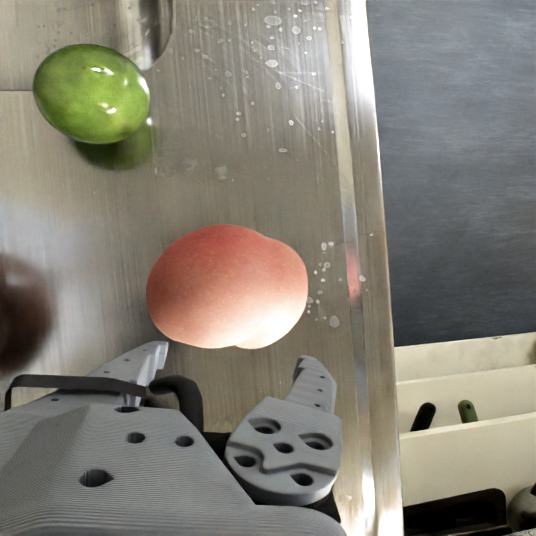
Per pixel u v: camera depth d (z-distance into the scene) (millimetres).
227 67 255
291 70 263
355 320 277
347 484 284
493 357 1264
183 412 90
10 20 385
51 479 60
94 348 248
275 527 58
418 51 1235
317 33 265
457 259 1291
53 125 206
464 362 1245
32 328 241
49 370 244
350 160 268
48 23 392
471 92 1275
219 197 258
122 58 195
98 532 54
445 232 1279
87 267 246
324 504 73
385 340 278
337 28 263
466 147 1280
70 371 246
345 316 278
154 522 56
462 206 1286
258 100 260
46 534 54
